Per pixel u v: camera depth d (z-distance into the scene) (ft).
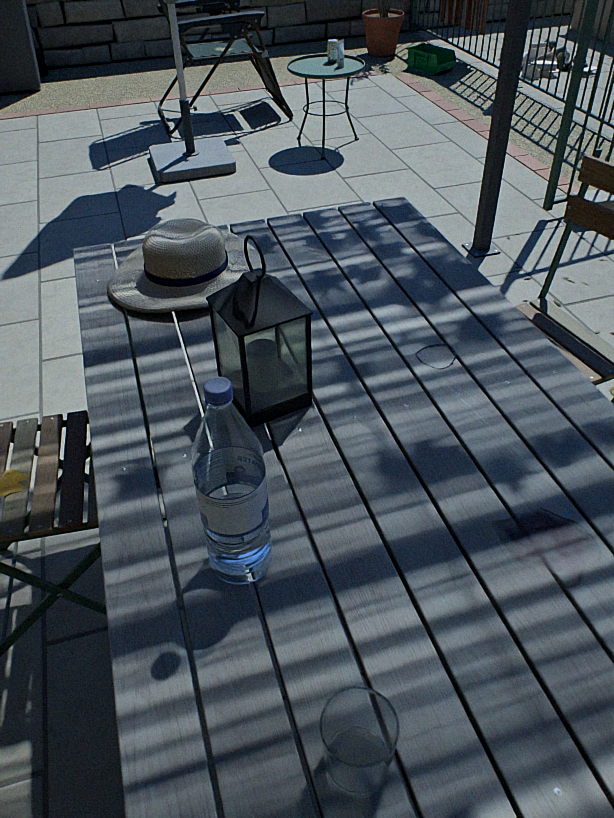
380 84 16.696
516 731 2.491
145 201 11.887
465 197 11.638
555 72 16.592
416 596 2.934
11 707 5.092
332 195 11.850
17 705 5.102
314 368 4.172
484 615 2.855
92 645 5.465
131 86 17.178
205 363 4.242
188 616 2.891
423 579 2.998
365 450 3.619
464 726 2.510
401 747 2.460
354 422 3.789
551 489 3.375
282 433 3.738
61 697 5.145
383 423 3.776
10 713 5.057
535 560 3.057
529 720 2.520
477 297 4.732
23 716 5.037
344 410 3.868
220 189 12.182
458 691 2.642
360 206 5.892
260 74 15.734
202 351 4.339
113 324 4.603
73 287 9.735
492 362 4.168
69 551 6.179
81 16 18.042
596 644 2.742
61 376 8.158
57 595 4.857
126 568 3.087
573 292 9.251
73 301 9.444
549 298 9.158
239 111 15.447
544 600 2.901
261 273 3.450
